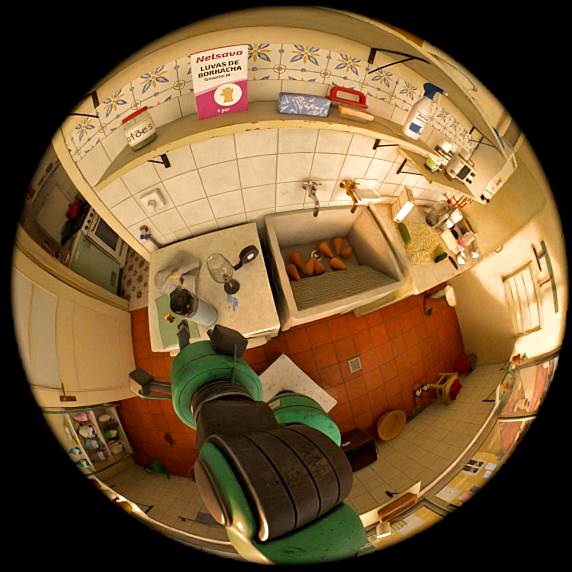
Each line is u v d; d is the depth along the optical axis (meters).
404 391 1.335
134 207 0.480
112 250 1.244
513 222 0.460
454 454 0.365
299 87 0.280
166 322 0.622
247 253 0.677
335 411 1.260
